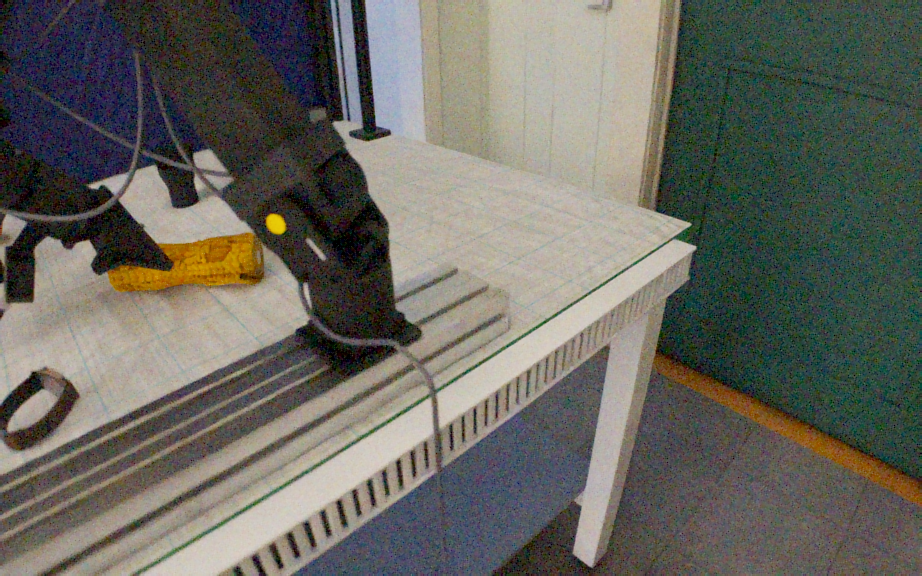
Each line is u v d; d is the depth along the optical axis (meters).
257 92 0.315
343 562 0.820
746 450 1.271
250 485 0.344
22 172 0.415
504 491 0.931
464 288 0.469
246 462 0.340
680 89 1.248
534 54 1.444
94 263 0.465
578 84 1.382
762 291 1.289
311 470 0.359
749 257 1.282
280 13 1.022
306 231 0.325
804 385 1.288
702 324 1.451
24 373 0.445
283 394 0.365
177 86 0.309
